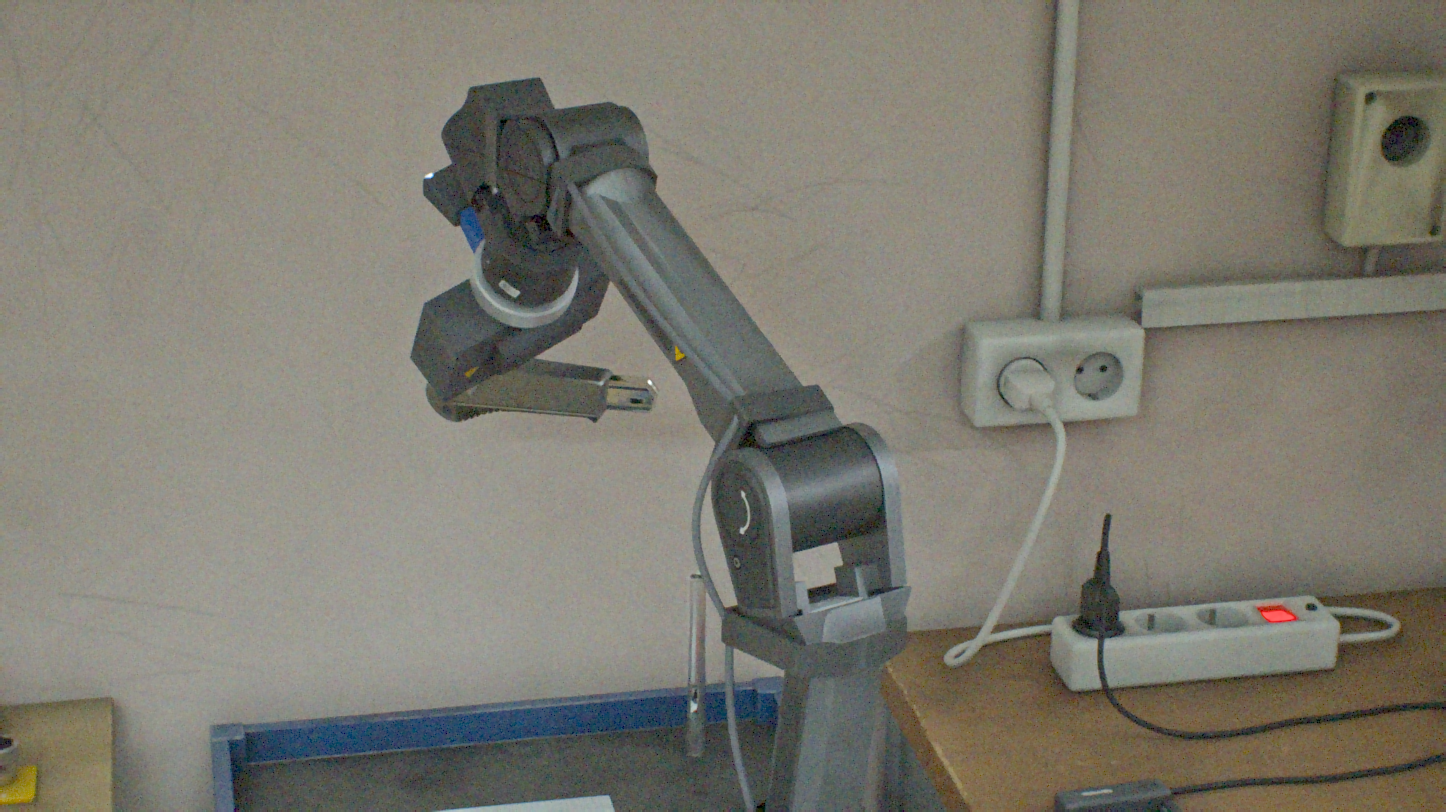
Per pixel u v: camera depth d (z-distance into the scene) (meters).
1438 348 2.116
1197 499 2.121
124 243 1.873
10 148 1.833
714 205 1.950
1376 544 2.170
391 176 1.894
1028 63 1.960
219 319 1.906
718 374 1.435
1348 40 2.005
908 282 2.003
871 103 1.947
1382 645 2.092
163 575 1.968
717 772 1.994
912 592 2.099
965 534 2.090
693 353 1.428
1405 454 2.145
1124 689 2.018
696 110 1.922
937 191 1.982
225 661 2.002
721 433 1.424
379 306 1.927
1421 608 2.155
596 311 1.753
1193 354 2.074
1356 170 1.996
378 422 1.958
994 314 2.027
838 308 2.000
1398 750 1.933
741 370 1.436
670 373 1.991
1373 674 2.045
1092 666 2.003
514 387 1.766
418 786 1.970
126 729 2.006
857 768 1.448
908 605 2.103
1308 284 2.052
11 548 1.936
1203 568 2.145
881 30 1.928
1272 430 2.112
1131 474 2.101
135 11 1.817
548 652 2.054
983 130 1.972
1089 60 1.969
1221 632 2.018
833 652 1.394
